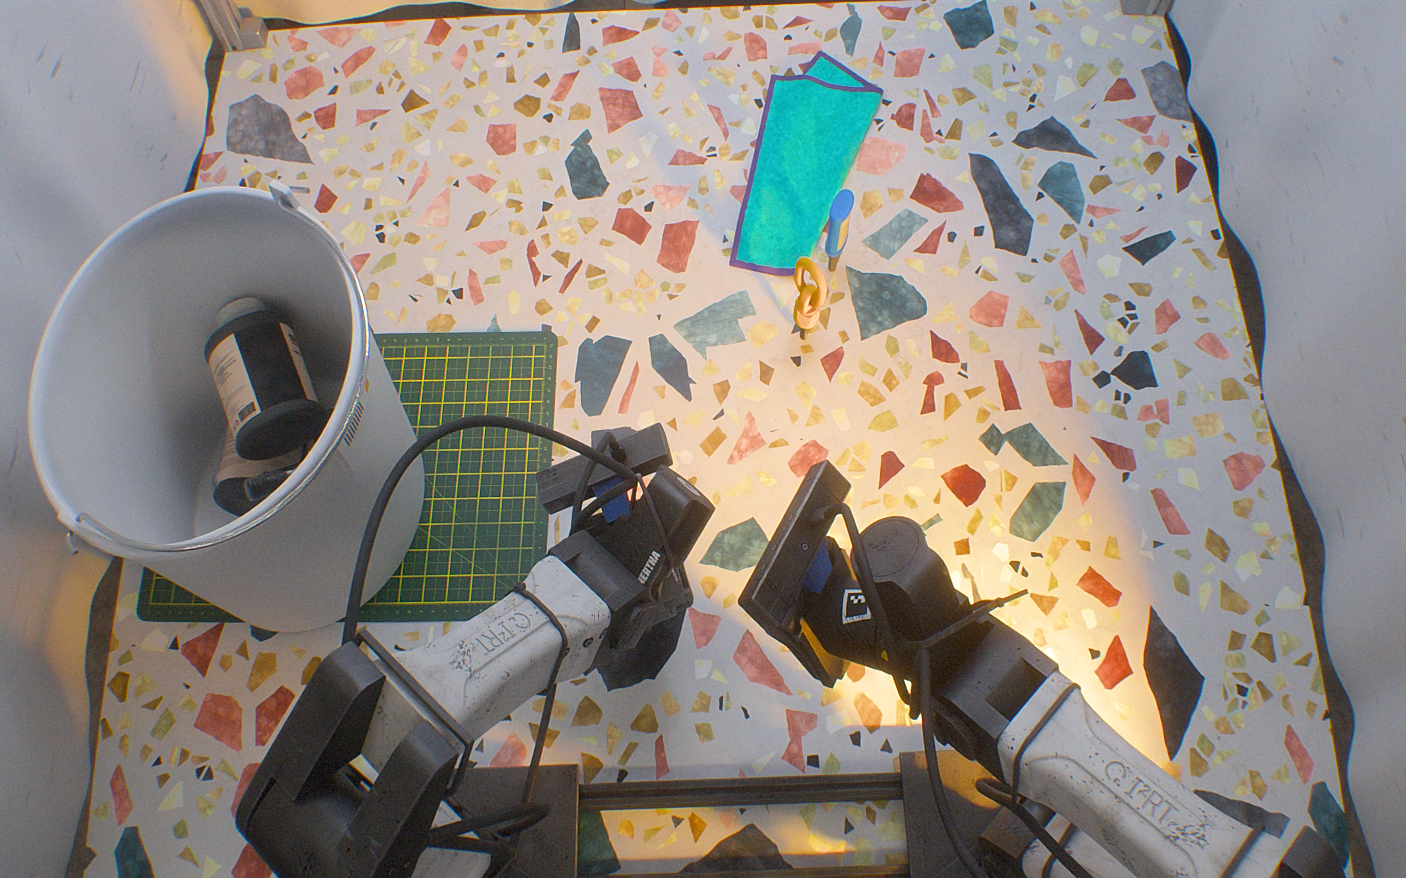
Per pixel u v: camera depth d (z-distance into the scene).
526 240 1.211
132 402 0.968
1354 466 0.985
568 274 1.193
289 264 0.969
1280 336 1.097
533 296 1.182
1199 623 1.027
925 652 0.687
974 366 1.140
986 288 1.177
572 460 0.903
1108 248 1.195
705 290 1.182
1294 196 1.084
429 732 0.552
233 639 1.036
